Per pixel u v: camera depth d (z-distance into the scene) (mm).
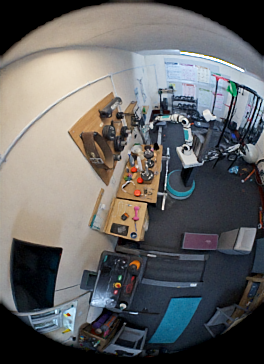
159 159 1616
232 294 610
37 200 462
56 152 567
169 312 862
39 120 398
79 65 473
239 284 689
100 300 515
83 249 862
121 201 1352
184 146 1250
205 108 3106
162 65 2223
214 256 1321
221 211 1731
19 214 342
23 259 229
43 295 225
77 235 796
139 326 709
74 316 403
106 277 646
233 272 956
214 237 1376
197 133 1179
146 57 2062
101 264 682
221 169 2208
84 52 426
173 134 3148
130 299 581
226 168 2180
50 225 542
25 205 384
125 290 663
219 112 2959
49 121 463
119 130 1350
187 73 2194
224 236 1320
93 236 1034
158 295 1164
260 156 1561
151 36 391
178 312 813
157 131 3350
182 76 2368
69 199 716
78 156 766
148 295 1197
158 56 1940
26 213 385
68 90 505
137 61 1607
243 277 747
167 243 1699
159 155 1658
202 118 3347
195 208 1916
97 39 323
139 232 1118
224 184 2000
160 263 1423
